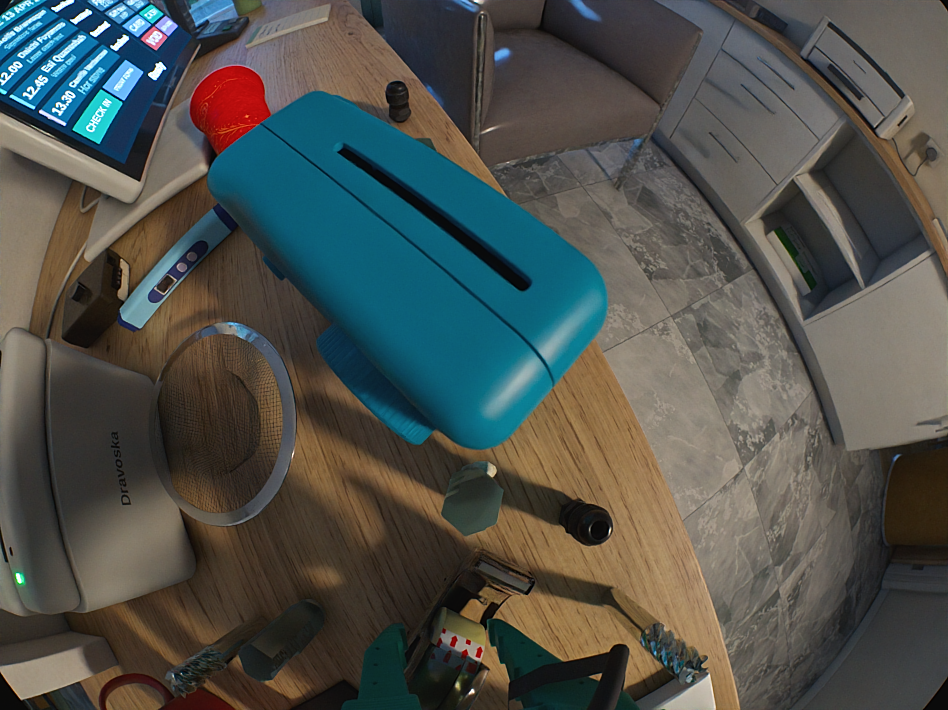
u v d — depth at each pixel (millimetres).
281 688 112
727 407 922
